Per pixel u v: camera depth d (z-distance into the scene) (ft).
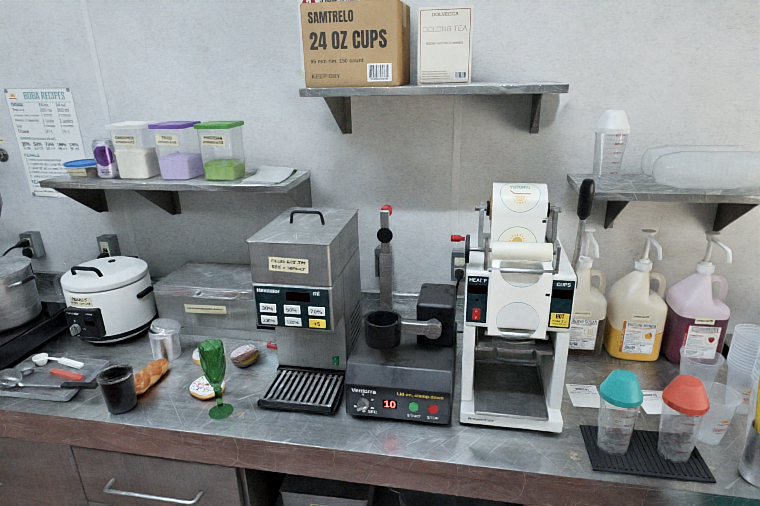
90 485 4.670
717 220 4.914
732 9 4.346
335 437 4.050
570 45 4.673
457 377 4.788
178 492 4.479
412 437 4.029
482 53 4.835
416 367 4.088
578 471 3.654
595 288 5.160
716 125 4.679
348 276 4.550
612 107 4.789
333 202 5.656
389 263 4.167
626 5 4.480
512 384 4.383
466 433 4.058
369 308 5.942
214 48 5.299
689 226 5.036
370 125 5.277
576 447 3.882
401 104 5.143
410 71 5.015
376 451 3.892
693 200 4.190
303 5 4.290
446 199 5.402
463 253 5.420
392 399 4.090
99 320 5.273
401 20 4.321
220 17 5.176
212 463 4.253
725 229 4.983
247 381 4.807
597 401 4.397
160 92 5.582
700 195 4.166
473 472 3.756
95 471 4.588
